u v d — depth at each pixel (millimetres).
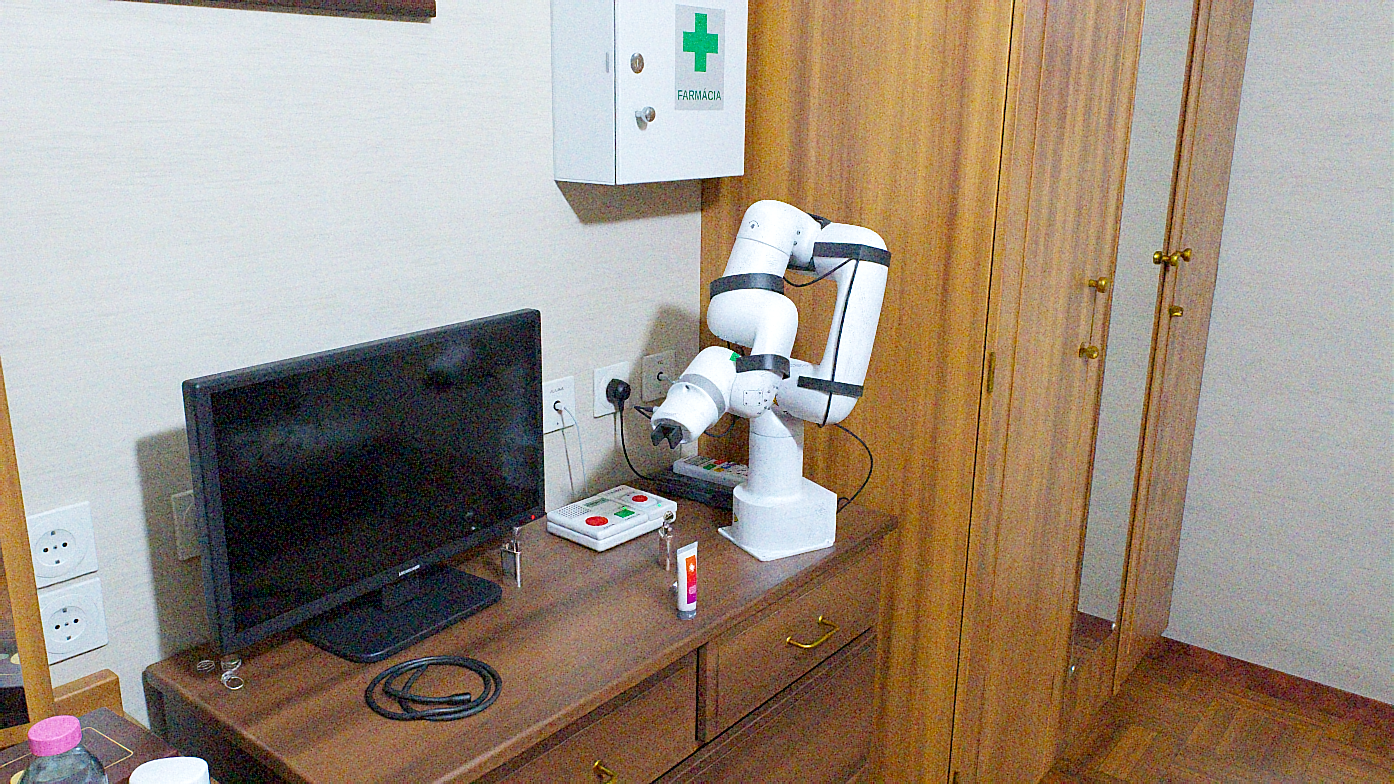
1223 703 2685
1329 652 2623
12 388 1112
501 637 1339
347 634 1316
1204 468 2722
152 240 1197
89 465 1185
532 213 1625
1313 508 2584
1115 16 1783
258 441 1162
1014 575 1855
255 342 1313
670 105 1619
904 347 1732
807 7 1723
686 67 1632
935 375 1707
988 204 1599
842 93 1714
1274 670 2705
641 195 1807
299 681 1232
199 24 1196
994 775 1954
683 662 1359
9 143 1072
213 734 1208
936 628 1796
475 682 1236
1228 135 2447
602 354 1800
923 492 1762
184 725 1253
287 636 1333
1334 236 2448
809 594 1573
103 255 1159
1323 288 2482
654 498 1720
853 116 1710
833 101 1727
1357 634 2577
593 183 1597
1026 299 1684
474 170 1526
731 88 1725
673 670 1345
